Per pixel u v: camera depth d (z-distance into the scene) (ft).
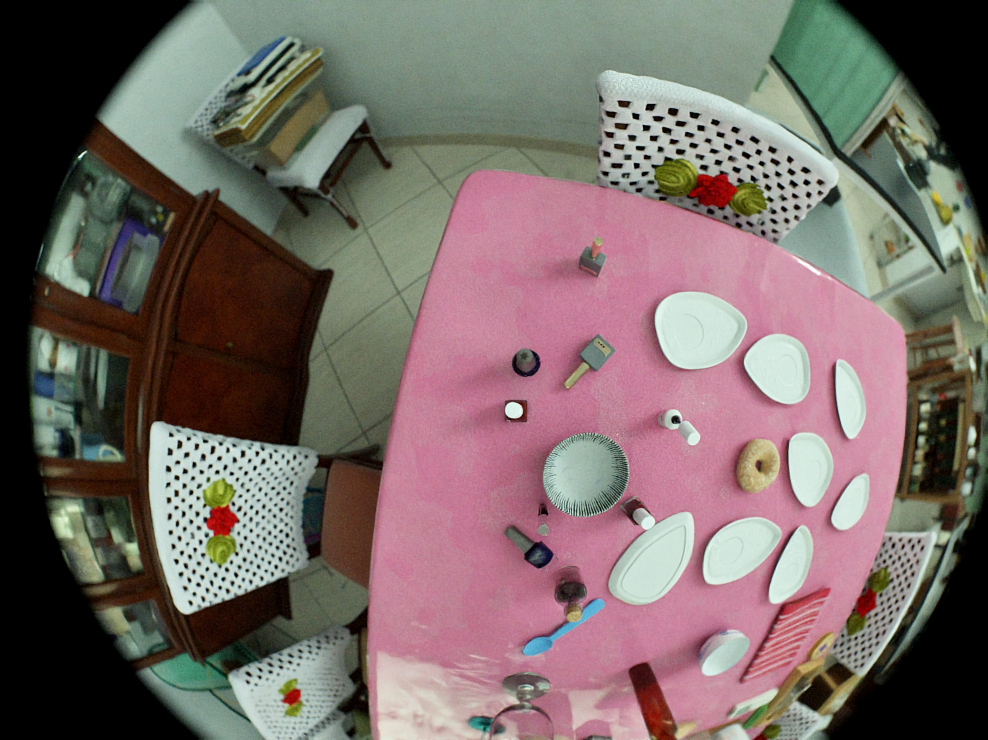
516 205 1.566
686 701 1.033
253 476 1.703
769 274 1.418
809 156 0.875
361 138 3.746
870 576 0.975
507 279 1.531
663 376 1.414
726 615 1.161
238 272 2.697
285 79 1.921
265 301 3.288
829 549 1.121
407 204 4.554
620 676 1.155
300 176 3.084
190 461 1.149
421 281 4.314
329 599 3.692
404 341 4.200
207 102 1.546
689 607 1.206
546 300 1.506
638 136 1.247
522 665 1.222
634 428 1.390
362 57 2.634
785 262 1.399
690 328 1.422
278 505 2.016
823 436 1.268
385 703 1.148
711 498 1.302
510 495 1.387
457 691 1.199
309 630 3.587
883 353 1.261
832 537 1.135
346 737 1.663
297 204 4.260
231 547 1.439
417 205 4.532
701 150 1.242
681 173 1.426
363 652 2.143
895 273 3.086
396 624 1.277
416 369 1.453
